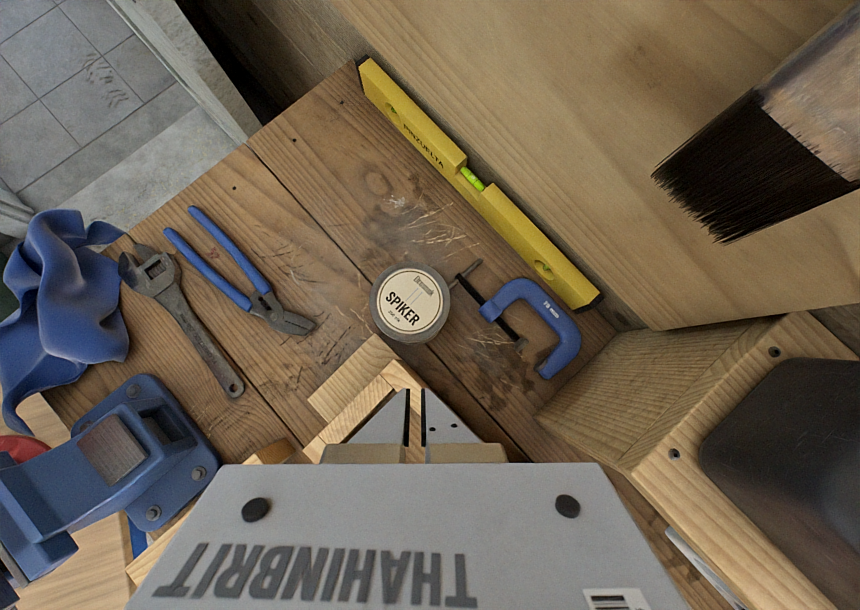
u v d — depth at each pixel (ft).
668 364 1.042
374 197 1.693
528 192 1.225
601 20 0.650
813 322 0.832
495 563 0.262
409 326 1.282
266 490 0.315
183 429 1.475
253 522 0.286
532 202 1.249
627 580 0.254
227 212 1.674
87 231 1.619
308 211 1.682
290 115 1.747
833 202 0.575
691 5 0.541
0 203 4.380
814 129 0.414
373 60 1.659
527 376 1.586
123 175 4.809
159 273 1.590
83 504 1.208
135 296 1.614
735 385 0.810
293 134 1.733
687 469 0.784
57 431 1.972
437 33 1.020
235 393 1.534
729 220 0.570
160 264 1.587
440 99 1.248
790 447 0.624
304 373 1.576
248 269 1.588
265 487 0.318
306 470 0.337
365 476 0.333
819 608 0.750
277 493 0.312
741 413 0.753
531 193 1.215
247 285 1.627
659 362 1.093
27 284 1.513
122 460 1.255
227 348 1.587
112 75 5.007
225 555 0.262
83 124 4.901
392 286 1.302
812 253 0.651
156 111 4.945
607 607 0.237
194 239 1.654
